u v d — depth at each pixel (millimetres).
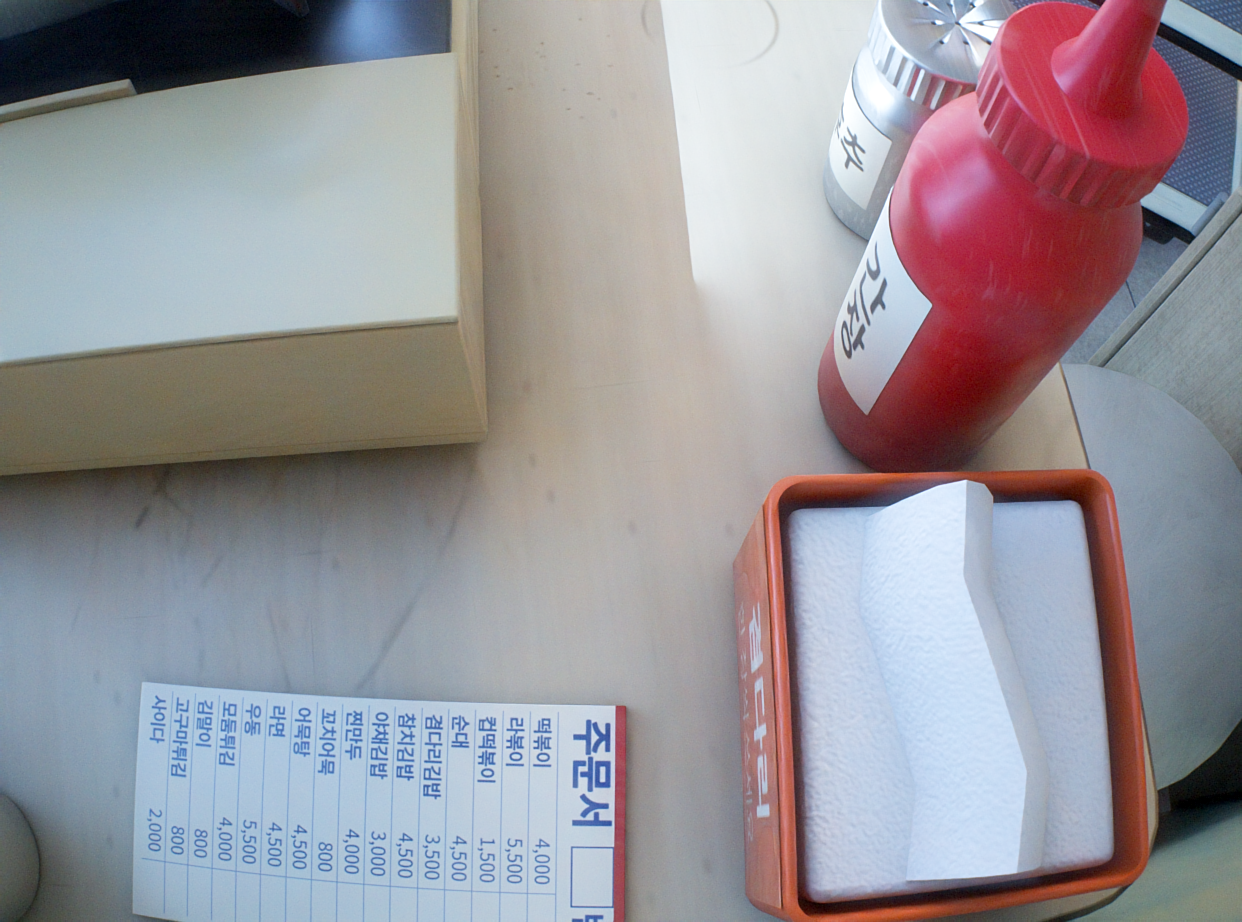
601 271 364
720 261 366
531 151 382
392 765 300
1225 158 1091
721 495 336
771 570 257
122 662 314
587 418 345
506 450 341
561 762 302
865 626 258
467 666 317
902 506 254
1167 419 645
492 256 366
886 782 244
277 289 255
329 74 279
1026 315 230
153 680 312
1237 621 594
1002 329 238
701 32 404
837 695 251
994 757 222
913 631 242
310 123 273
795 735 257
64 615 319
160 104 277
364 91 277
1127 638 250
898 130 310
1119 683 252
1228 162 1089
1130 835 237
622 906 287
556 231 370
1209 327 703
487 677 316
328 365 270
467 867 290
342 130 272
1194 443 639
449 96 276
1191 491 622
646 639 320
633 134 385
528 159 381
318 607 322
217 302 254
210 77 305
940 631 235
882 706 250
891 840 239
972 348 250
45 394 268
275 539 329
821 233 371
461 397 296
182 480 336
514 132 385
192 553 327
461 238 272
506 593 325
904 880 235
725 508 335
